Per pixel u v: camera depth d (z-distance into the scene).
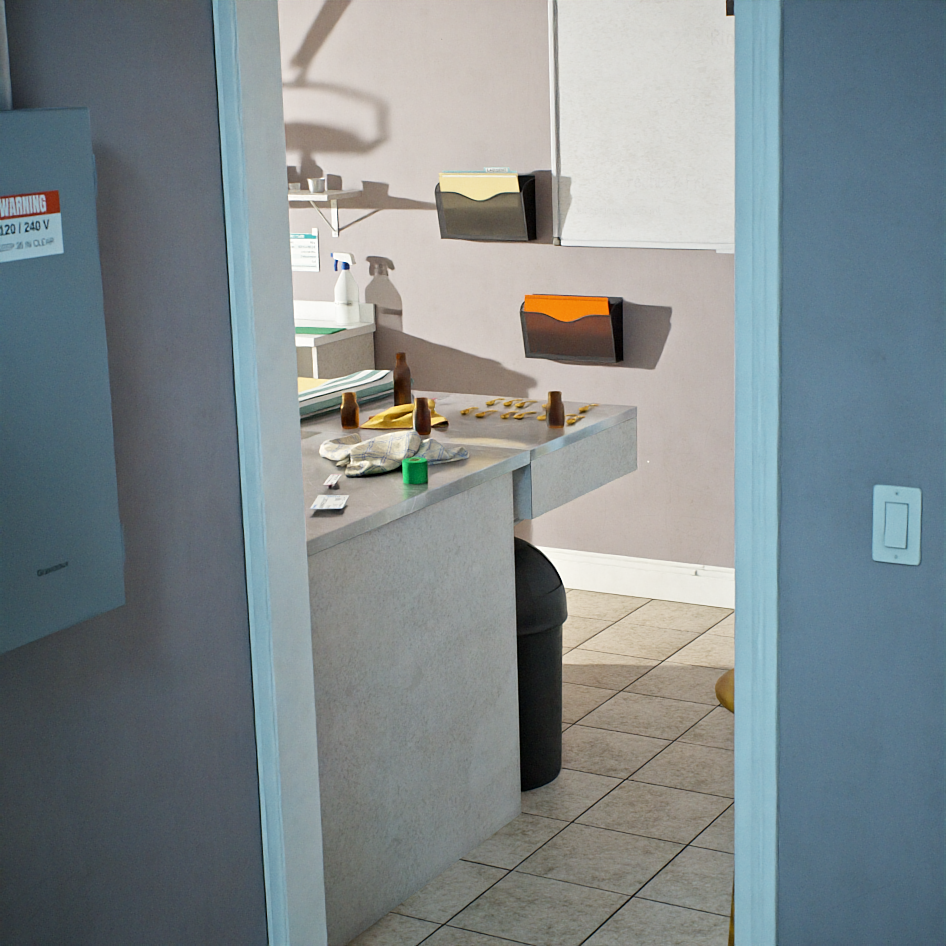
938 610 2.707
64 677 2.931
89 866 3.020
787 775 2.884
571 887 4.248
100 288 2.774
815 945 2.921
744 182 2.711
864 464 2.718
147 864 3.150
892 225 2.624
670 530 6.394
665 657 5.843
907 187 2.602
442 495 4.180
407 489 4.146
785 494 2.789
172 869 3.211
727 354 6.155
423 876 4.272
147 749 3.125
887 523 2.711
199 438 3.177
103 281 2.933
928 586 2.707
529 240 6.376
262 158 3.201
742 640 2.865
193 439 3.163
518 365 6.561
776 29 2.633
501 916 4.115
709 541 6.329
